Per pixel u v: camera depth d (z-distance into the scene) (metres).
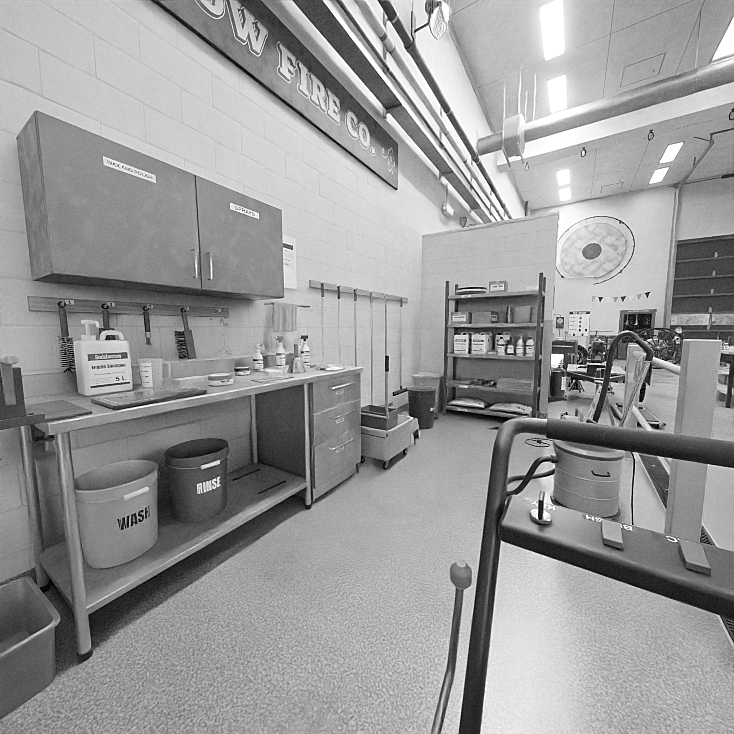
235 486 2.035
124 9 1.632
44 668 1.048
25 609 1.244
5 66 1.310
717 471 2.654
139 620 1.304
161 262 1.552
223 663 1.135
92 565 1.334
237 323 2.273
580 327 8.779
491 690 1.048
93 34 1.537
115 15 1.602
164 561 1.377
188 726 0.955
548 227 3.936
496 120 7.838
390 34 3.779
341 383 2.313
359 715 0.981
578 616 1.317
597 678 1.083
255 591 1.447
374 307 3.805
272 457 2.351
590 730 0.943
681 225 11.237
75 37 1.483
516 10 5.136
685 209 11.148
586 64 6.186
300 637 1.230
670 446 0.440
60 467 1.066
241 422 2.345
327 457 2.223
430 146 4.440
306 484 2.087
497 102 7.216
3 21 1.299
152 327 1.818
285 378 1.912
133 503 1.362
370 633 1.246
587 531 0.418
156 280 1.538
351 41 2.820
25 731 0.944
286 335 2.666
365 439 2.760
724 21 5.328
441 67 5.116
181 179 1.608
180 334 1.890
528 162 8.508
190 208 1.653
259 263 2.028
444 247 4.669
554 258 3.930
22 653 0.997
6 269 1.342
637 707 1.000
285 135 2.545
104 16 1.567
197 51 1.944
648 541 0.398
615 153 9.323
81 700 1.023
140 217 1.468
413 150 4.443
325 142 2.939
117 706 1.006
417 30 4.203
